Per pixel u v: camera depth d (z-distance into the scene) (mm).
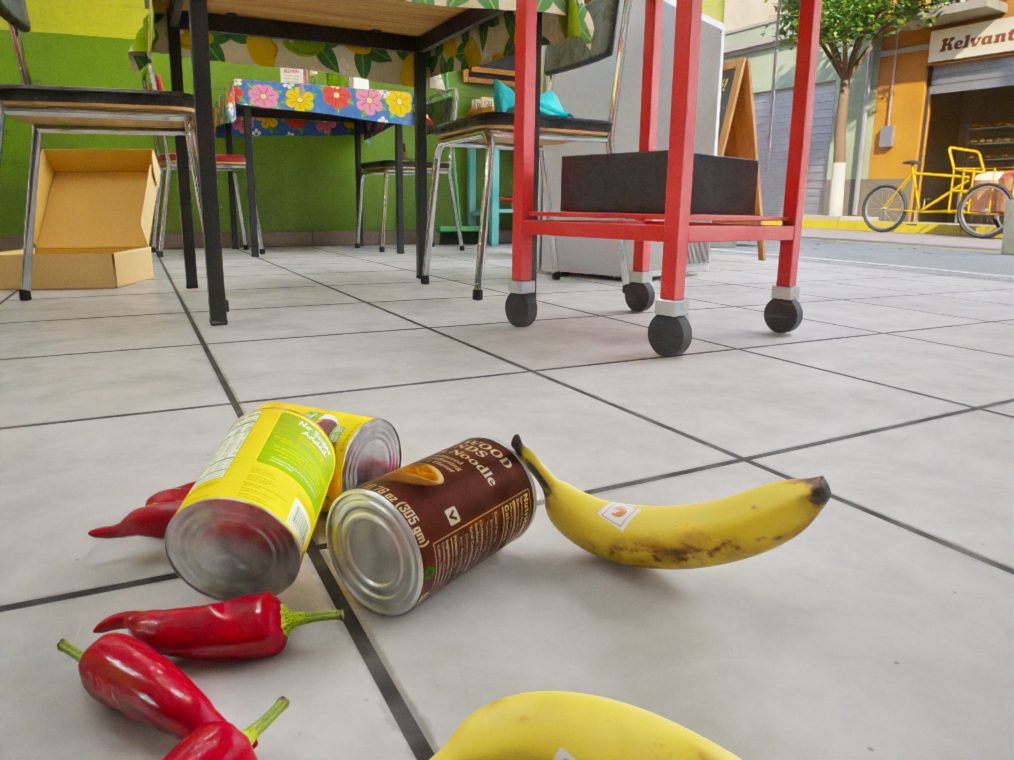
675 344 1087
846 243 5520
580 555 469
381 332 1287
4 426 715
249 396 846
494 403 831
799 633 382
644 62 1475
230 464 401
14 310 1512
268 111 3650
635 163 1163
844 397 878
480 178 4453
